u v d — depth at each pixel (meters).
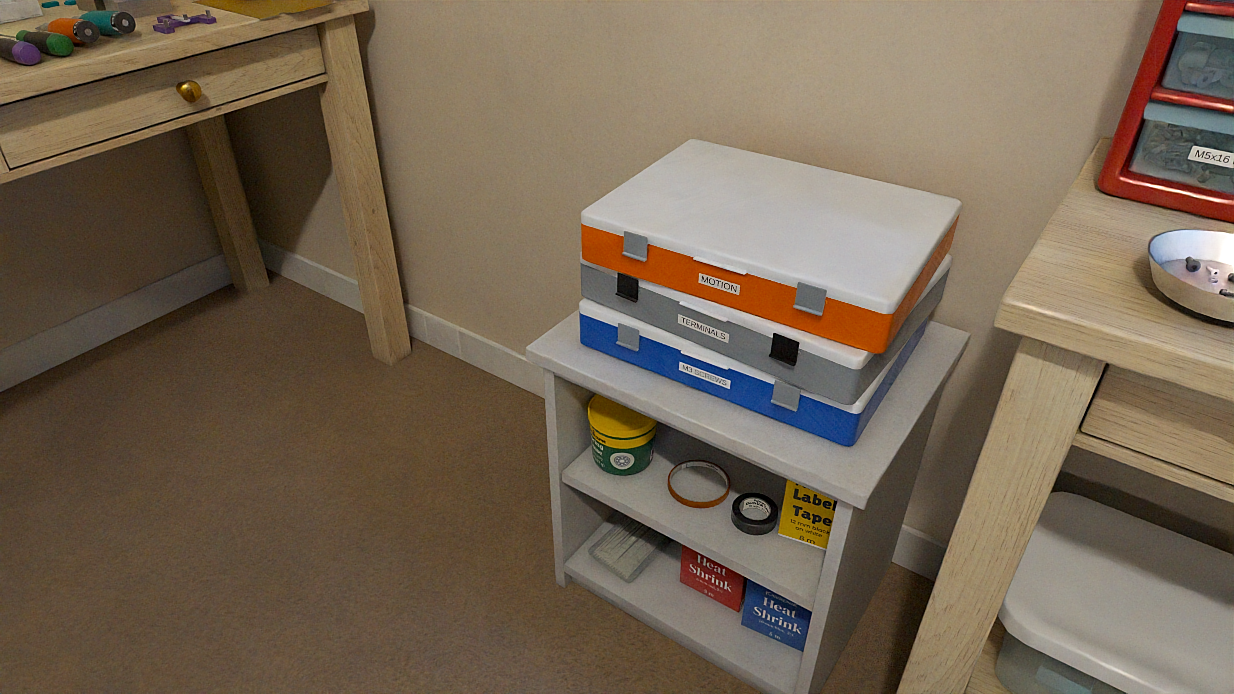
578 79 1.259
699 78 1.138
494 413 1.647
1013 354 1.066
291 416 1.637
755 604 1.141
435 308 1.775
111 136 1.168
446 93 1.440
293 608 1.268
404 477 1.500
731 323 0.887
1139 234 0.690
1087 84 0.874
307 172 1.810
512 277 1.576
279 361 1.786
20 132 1.074
